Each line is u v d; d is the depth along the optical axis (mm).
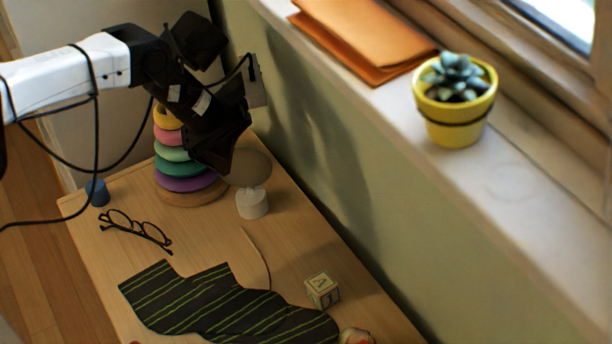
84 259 1298
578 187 692
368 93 823
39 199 2727
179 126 1287
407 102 805
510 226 673
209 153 1251
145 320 1190
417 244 1048
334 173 1227
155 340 1164
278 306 1172
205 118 1186
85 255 1304
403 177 1002
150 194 1385
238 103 1204
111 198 1392
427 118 732
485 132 758
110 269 1275
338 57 860
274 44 1233
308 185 1370
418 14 881
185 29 1143
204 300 1198
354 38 852
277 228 1290
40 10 1265
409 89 819
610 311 597
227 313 1177
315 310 1156
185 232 1311
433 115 718
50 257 2526
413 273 1101
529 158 728
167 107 1171
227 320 1168
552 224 667
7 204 2731
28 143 2955
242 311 1176
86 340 2273
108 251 1303
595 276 623
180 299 1207
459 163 734
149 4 1347
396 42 842
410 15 898
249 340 1139
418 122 781
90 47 1049
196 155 1208
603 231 654
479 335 985
